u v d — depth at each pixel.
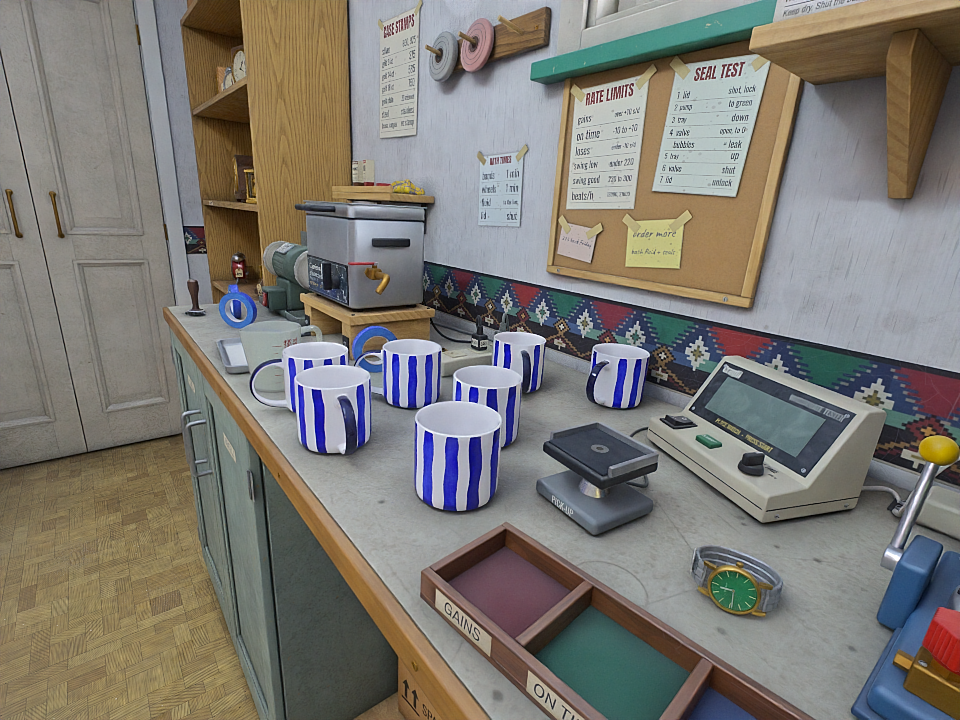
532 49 0.928
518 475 0.565
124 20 1.925
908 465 0.583
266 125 1.414
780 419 0.549
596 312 0.913
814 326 0.638
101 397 2.218
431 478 0.477
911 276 0.555
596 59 0.781
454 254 1.237
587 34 0.825
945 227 0.527
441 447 0.462
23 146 1.849
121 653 1.288
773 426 0.552
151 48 1.987
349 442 0.534
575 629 0.350
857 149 0.576
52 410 2.121
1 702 1.150
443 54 1.085
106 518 1.813
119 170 2.049
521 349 0.788
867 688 0.315
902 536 0.383
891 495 0.569
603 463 0.467
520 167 1.005
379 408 0.729
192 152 2.179
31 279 1.966
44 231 1.950
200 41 1.955
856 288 0.596
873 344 0.592
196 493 1.403
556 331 1.000
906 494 0.573
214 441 1.004
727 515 0.511
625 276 0.840
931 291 0.544
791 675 0.332
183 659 1.282
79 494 1.946
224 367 0.865
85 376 2.164
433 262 1.317
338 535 0.446
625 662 0.326
